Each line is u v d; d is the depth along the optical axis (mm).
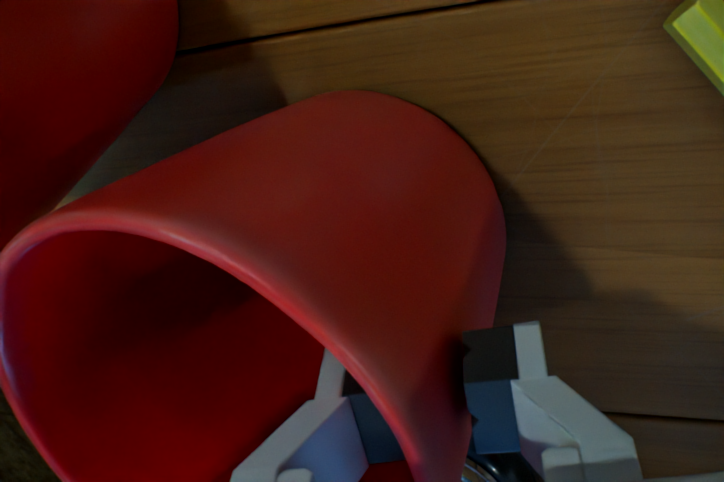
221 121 234
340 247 133
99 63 181
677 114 176
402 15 194
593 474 110
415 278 143
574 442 117
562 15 175
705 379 209
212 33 218
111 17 184
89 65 177
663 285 200
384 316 130
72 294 178
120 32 188
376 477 192
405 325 133
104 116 189
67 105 171
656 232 193
